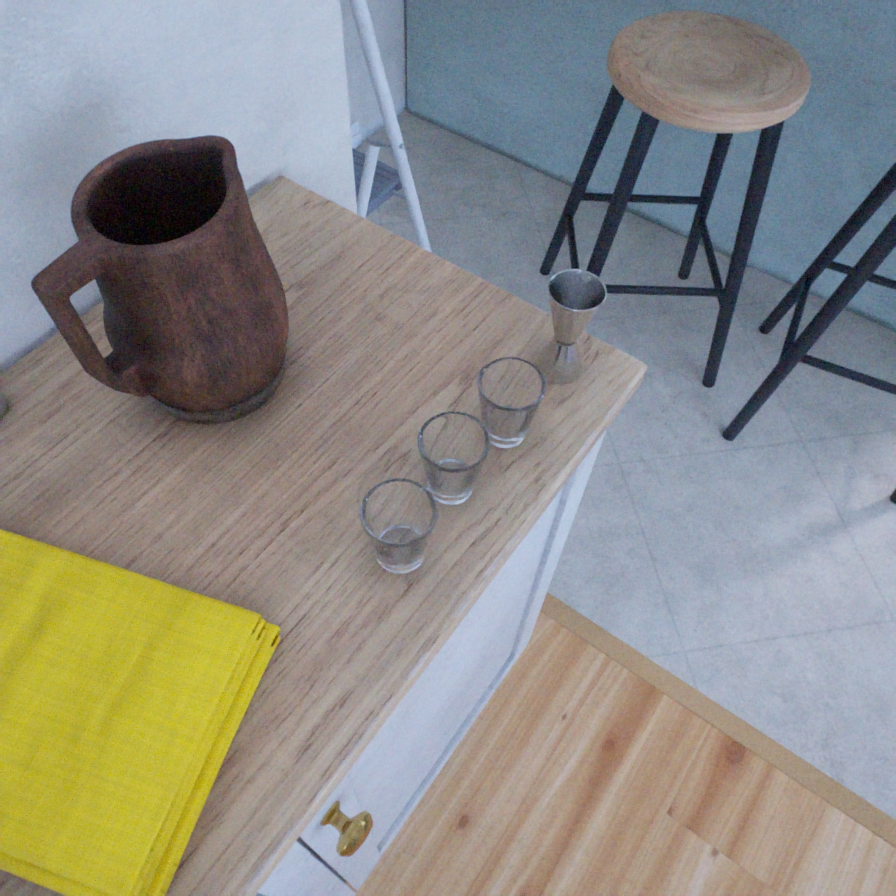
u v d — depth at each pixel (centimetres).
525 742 123.9
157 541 52.5
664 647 133.5
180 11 58.5
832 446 159.0
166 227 54.3
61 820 38.1
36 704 41.2
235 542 52.6
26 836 37.6
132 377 51.1
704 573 141.8
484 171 208.9
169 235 55.0
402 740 70.6
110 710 41.2
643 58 124.2
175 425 58.1
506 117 203.5
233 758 44.6
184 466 56.0
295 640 48.8
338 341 63.4
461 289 67.2
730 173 175.9
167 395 53.9
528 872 113.3
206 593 50.4
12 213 55.7
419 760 89.0
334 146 82.4
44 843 37.5
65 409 58.7
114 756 39.9
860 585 141.2
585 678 130.1
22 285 59.4
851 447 159.0
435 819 117.1
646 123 121.7
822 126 156.8
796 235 176.5
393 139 118.4
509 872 113.3
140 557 51.8
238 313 50.2
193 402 54.4
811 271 156.1
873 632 136.0
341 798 55.8
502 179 207.1
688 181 183.8
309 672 47.6
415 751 82.0
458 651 70.8
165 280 45.7
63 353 61.9
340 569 51.7
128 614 44.4
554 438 58.3
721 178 178.1
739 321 178.9
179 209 53.3
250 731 45.5
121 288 46.6
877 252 119.5
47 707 41.2
